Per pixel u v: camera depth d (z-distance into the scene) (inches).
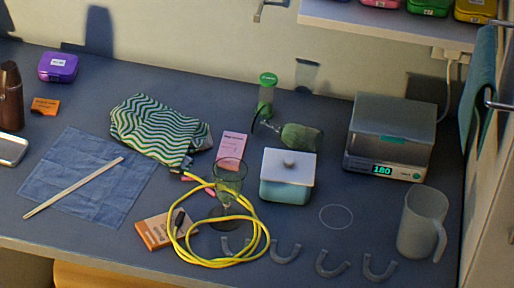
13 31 98.83
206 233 80.38
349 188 83.87
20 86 87.09
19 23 98.09
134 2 93.05
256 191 83.84
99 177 85.20
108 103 92.40
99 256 78.64
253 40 91.72
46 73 94.09
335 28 78.45
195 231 79.92
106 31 95.73
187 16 92.29
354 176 84.93
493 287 71.79
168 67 96.03
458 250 78.21
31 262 105.29
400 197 82.89
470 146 85.24
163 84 94.37
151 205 82.79
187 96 93.07
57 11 96.03
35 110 91.24
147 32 94.49
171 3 92.00
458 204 82.03
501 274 70.88
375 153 83.48
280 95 93.05
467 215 78.81
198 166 86.19
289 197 82.11
